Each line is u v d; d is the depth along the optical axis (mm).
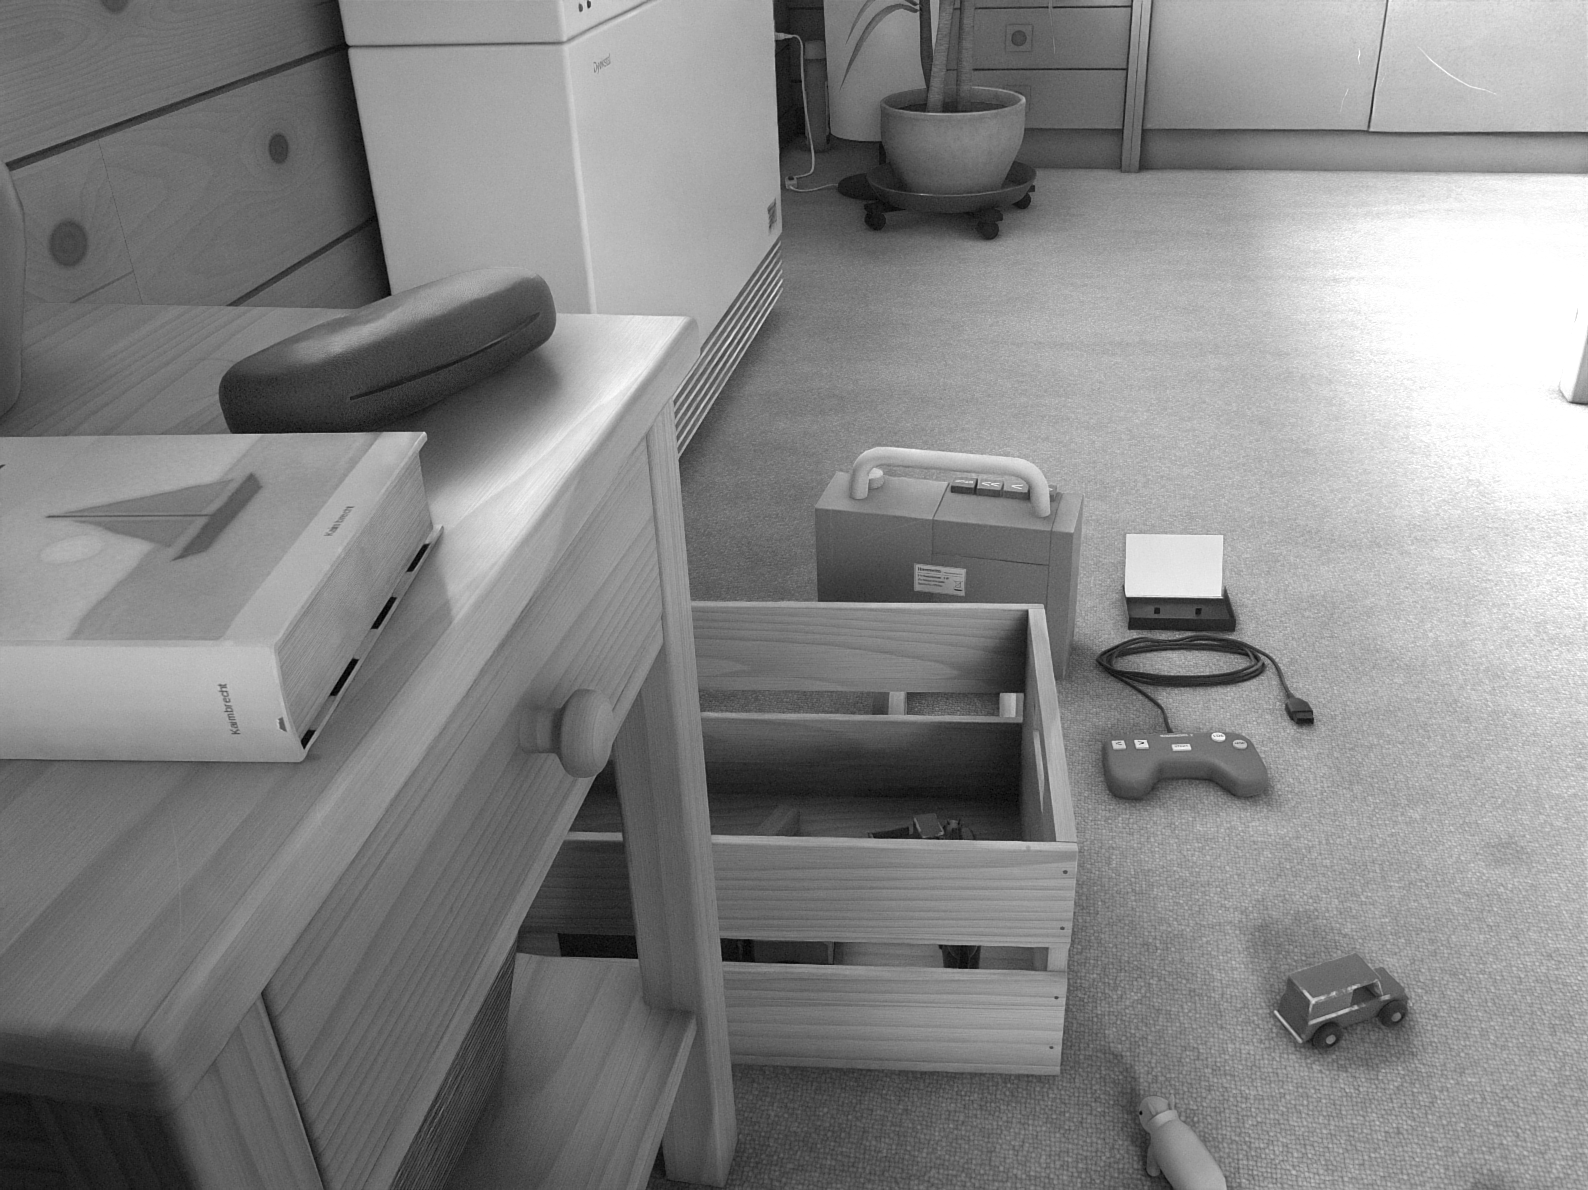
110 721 353
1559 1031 978
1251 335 2213
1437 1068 955
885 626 1133
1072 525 1315
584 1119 753
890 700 1261
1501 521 1641
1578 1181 873
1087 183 3083
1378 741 1280
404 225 1432
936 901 893
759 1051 975
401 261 1453
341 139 1412
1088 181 3098
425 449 531
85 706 351
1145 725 1316
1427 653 1403
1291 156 3107
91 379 613
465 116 1364
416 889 424
